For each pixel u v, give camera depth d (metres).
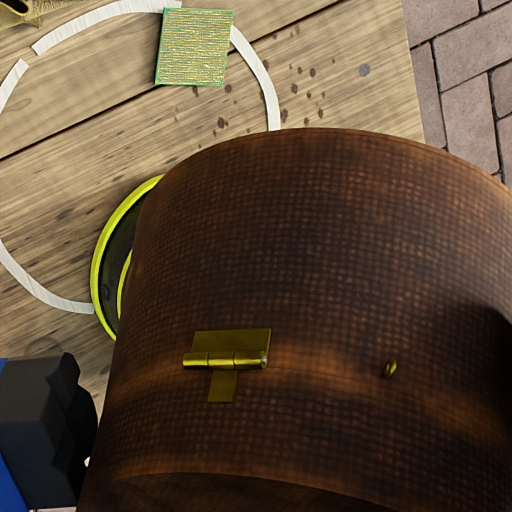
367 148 0.123
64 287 0.492
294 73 0.490
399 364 0.105
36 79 0.445
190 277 0.123
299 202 0.120
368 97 0.511
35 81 0.445
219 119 0.485
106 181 0.477
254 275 0.116
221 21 0.460
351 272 0.112
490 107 1.577
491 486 0.100
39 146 0.459
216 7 0.462
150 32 0.455
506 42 1.537
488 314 0.113
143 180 0.484
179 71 0.461
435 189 0.120
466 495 0.098
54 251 0.482
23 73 0.442
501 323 0.113
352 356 0.106
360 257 0.113
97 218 0.484
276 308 0.112
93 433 0.138
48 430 0.123
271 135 0.130
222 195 0.128
